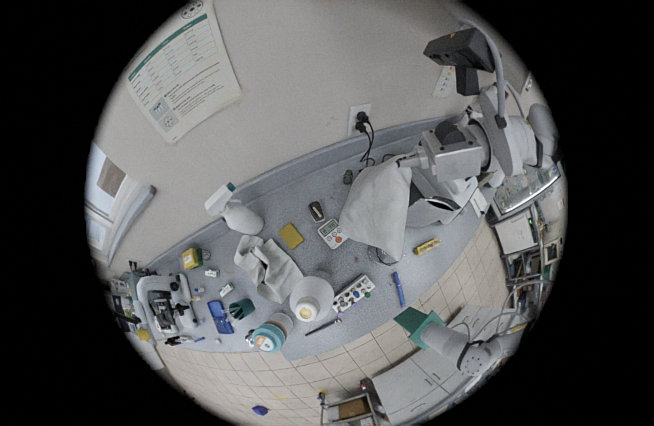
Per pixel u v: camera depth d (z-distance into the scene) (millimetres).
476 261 1088
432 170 138
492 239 1163
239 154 338
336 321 332
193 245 522
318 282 224
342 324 339
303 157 468
